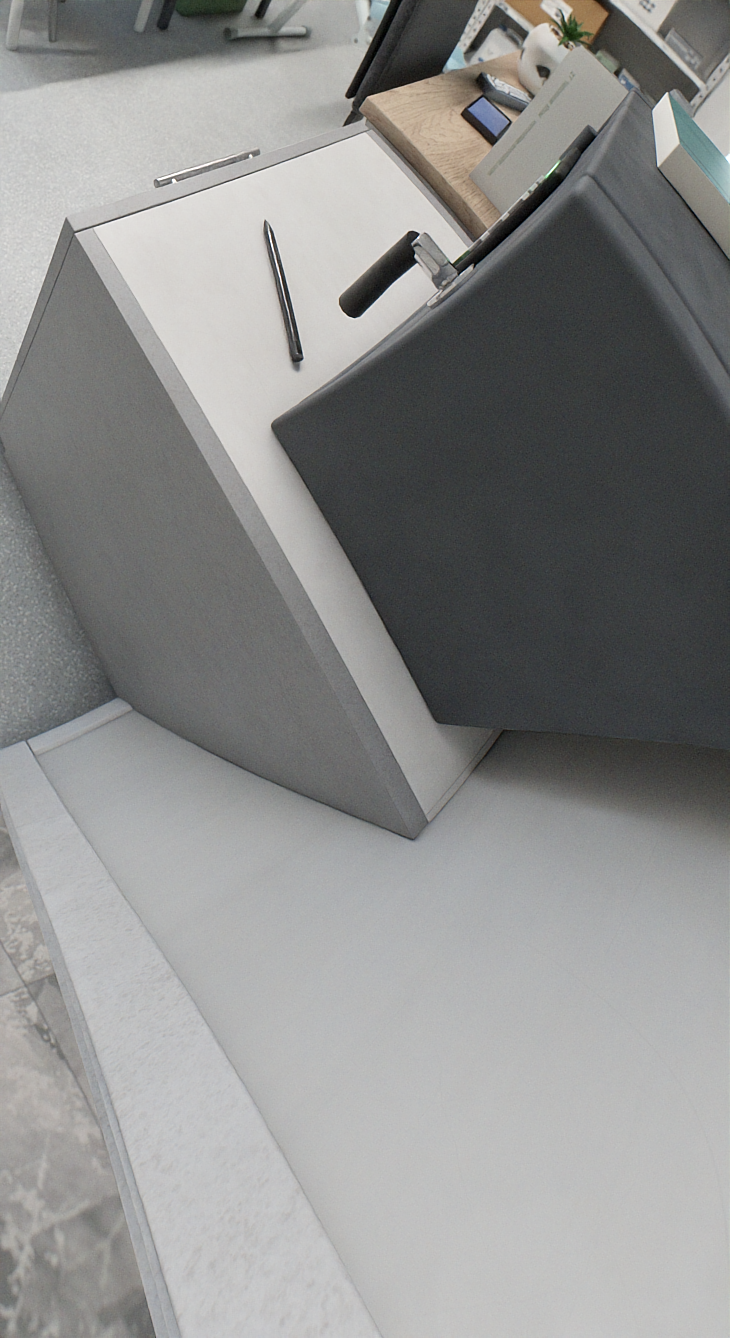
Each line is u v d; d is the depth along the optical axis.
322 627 0.236
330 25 2.349
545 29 0.687
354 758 0.172
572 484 0.128
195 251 0.445
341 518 0.274
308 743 0.217
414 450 0.221
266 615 0.271
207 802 0.267
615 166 0.153
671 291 0.102
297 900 0.104
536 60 0.708
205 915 0.121
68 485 0.617
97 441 0.497
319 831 0.159
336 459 0.278
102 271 0.423
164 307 0.405
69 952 0.113
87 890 0.179
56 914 0.156
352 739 0.178
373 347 0.365
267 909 0.107
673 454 0.084
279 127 1.726
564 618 0.111
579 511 0.121
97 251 0.436
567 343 0.140
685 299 0.101
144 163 1.530
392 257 0.305
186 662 0.392
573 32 0.638
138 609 0.484
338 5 2.543
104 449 0.484
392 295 0.428
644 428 0.099
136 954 0.099
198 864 0.180
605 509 0.109
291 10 1.972
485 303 0.181
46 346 0.575
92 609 0.651
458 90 0.682
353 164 0.550
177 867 0.185
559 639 0.109
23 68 1.773
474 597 0.168
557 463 0.138
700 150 0.153
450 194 0.524
